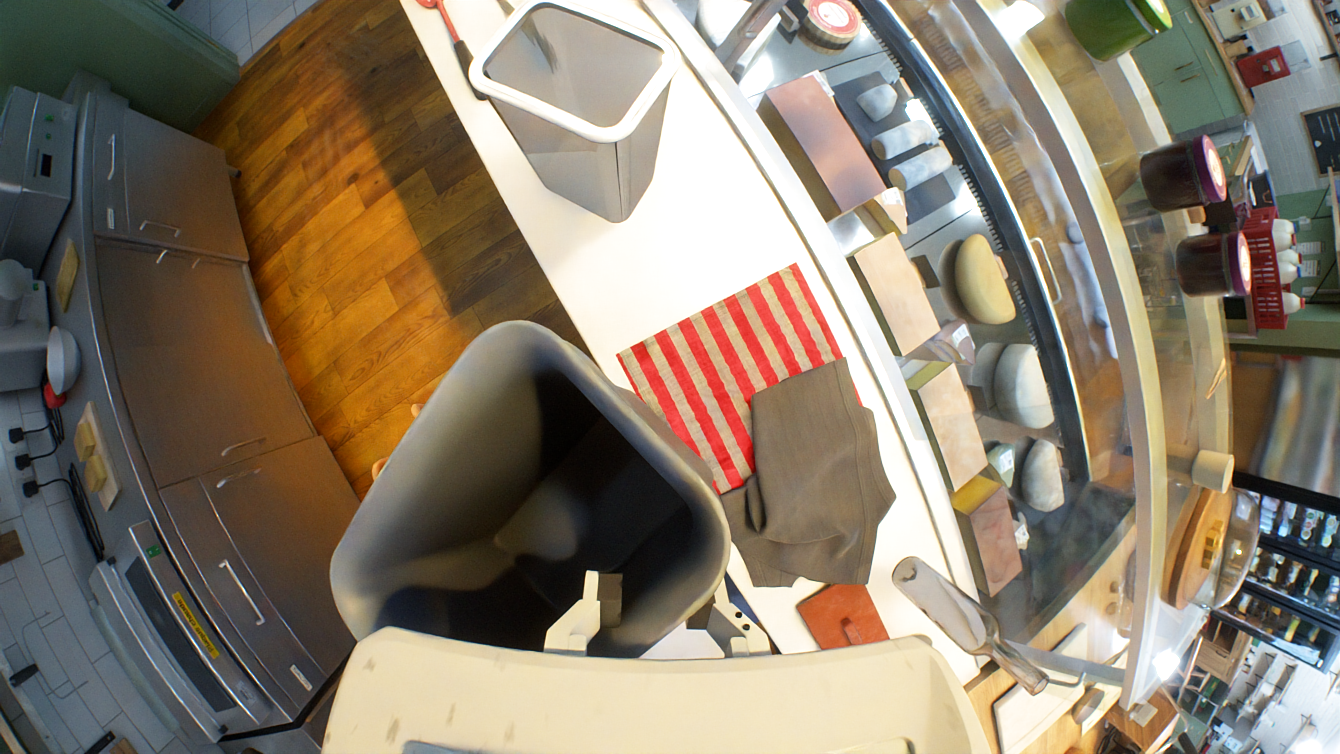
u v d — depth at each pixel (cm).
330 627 84.5
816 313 56.6
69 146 34.3
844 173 64.6
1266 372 74.2
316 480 110.6
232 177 124.7
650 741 9.3
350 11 123.2
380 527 18.8
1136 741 55.8
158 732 37.8
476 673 10.5
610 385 16.8
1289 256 49.1
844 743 9.2
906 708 10.0
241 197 126.3
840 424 56.9
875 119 73.3
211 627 52.3
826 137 63.9
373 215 133.8
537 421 22.4
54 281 40.5
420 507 19.8
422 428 17.3
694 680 11.3
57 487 41.2
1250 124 76.4
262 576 72.9
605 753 8.8
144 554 43.5
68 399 44.1
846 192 64.9
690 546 15.9
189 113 108.4
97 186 45.9
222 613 55.9
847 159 64.5
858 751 9.0
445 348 139.9
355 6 123.1
